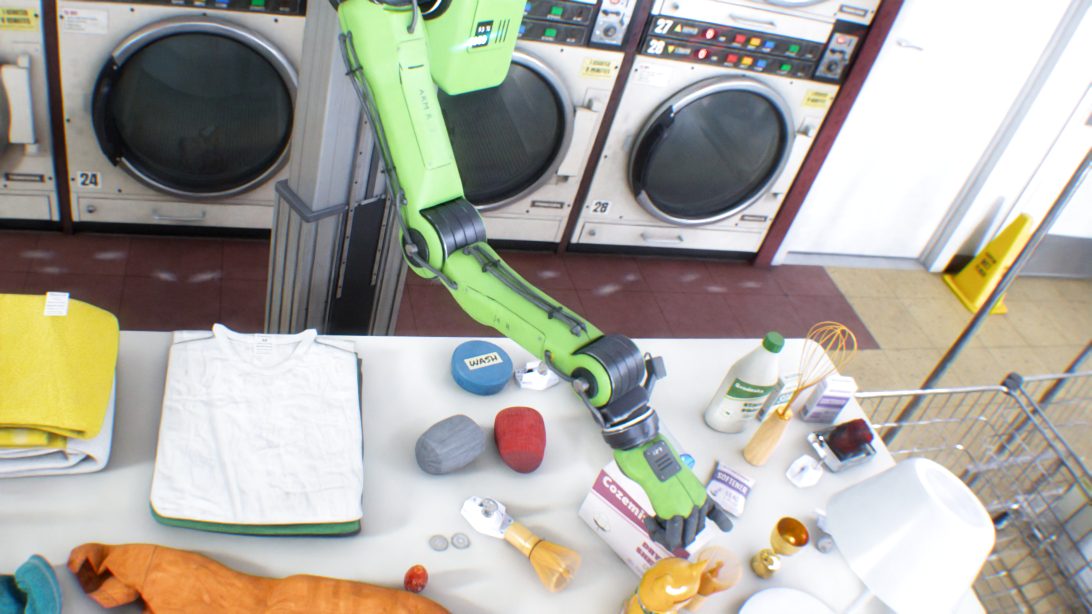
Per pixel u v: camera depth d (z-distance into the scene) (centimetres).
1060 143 324.3
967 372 309.1
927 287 351.7
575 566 108.3
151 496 99.5
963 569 80.0
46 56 224.4
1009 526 248.2
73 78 228.5
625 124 276.7
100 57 226.2
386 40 99.4
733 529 120.6
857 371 295.1
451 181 105.6
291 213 145.1
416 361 134.6
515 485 119.5
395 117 102.0
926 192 340.8
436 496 115.2
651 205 296.2
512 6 113.3
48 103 232.4
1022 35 293.7
